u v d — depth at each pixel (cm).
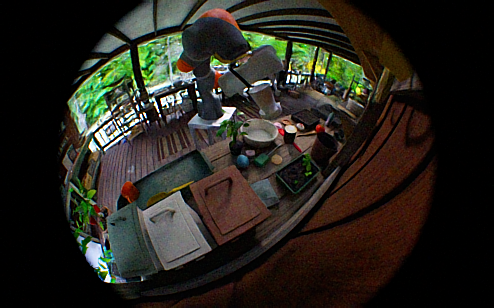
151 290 11.4
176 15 59.7
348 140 41.0
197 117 110.7
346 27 8.0
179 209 28.7
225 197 32.4
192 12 60.8
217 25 15.0
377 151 19.3
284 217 47.2
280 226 44.5
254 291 10.8
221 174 37.6
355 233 8.5
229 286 17.2
